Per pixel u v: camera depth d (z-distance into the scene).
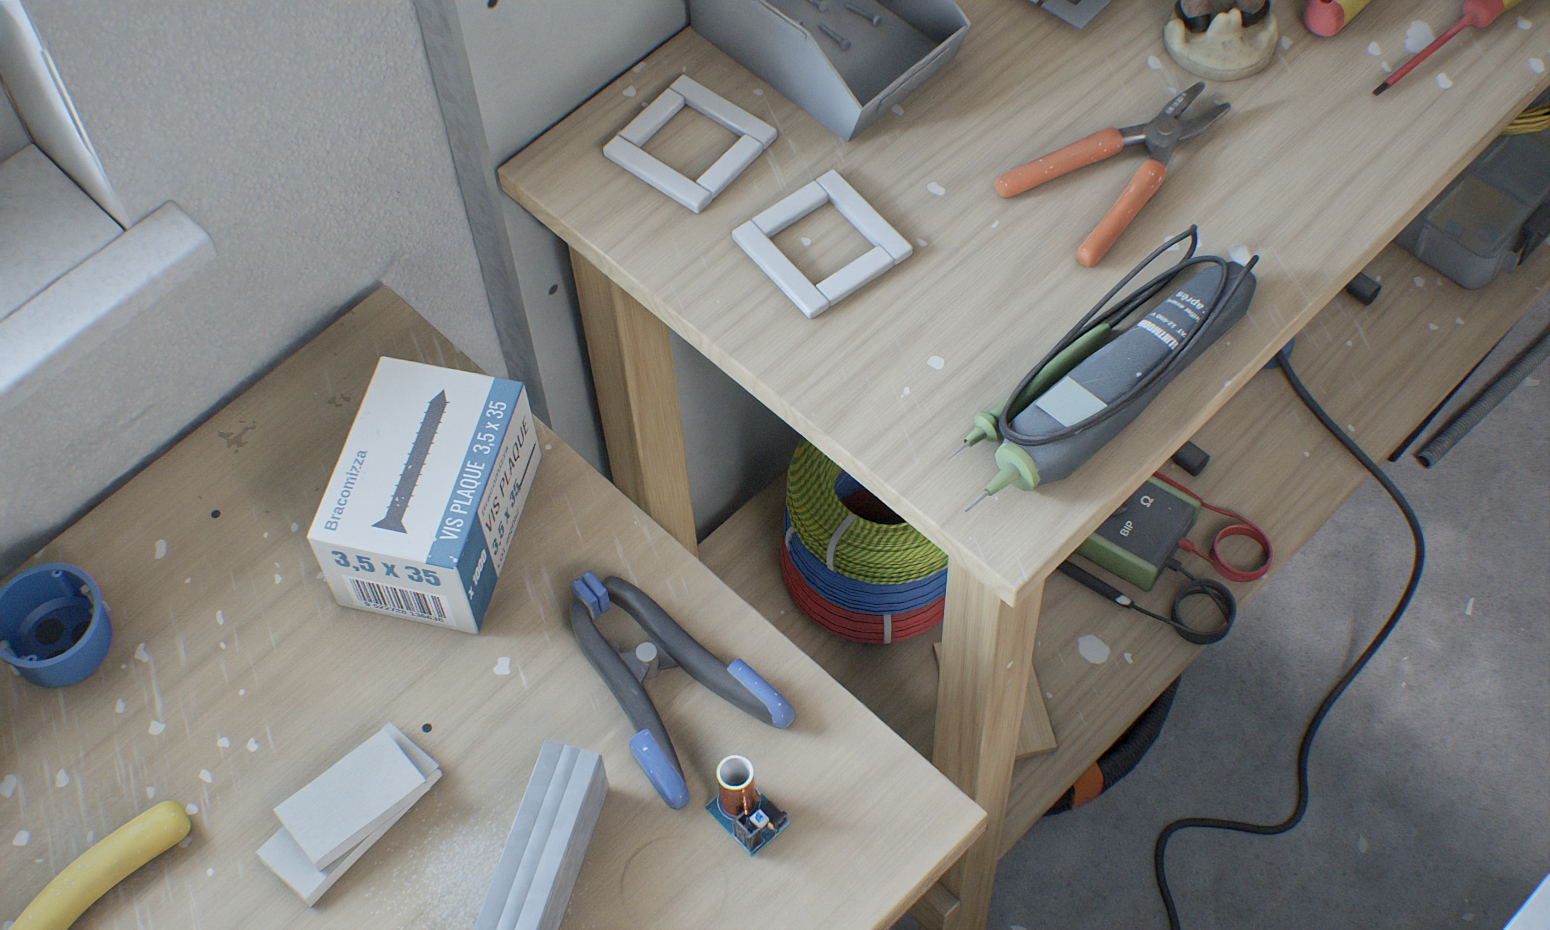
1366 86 1.330
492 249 1.453
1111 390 1.174
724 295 1.262
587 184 1.313
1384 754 2.001
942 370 1.225
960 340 1.236
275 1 1.183
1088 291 1.251
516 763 1.211
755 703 1.203
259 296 1.337
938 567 1.699
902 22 1.371
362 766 1.187
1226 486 1.872
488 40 1.243
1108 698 1.765
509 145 1.325
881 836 1.177
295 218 1.316
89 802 1.209
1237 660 2.063
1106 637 1.796
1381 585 2.100
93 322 1.171
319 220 1.335
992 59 1.355
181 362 1.319
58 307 1.176
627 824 1.188
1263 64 1.336
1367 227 1.269
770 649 1.244
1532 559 2.108
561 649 1.250
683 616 1.258
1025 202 1.290
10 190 1.226
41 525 1.314
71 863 1.188
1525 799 1.969
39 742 1.231
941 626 1.809
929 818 1.182
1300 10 1.368
